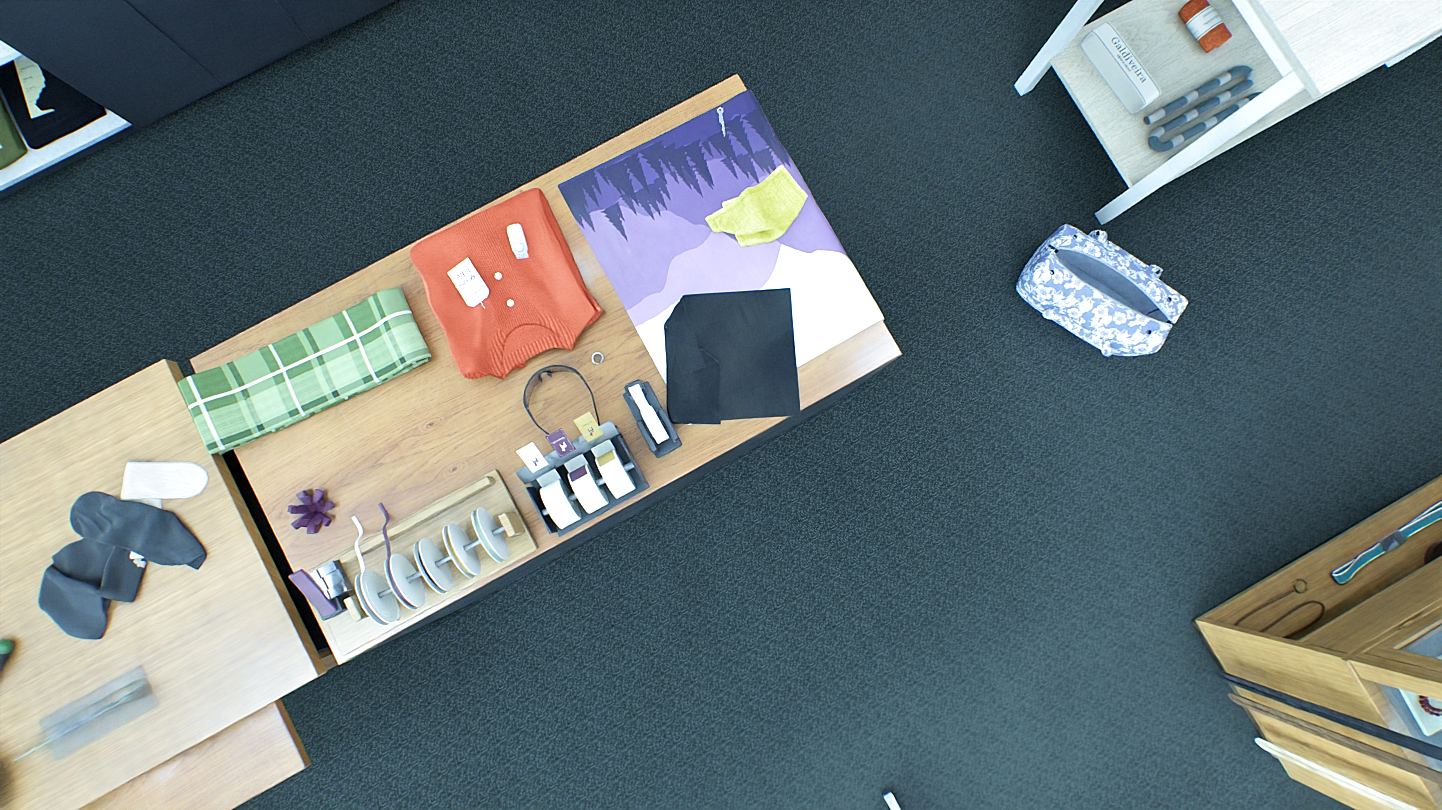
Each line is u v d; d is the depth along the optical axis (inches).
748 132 60.52
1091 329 89.43
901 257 96.11
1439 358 94.92
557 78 98.50
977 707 90.34
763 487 93.01
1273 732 85.23
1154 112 88.31
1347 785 74.13
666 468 57.89
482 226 57.19
